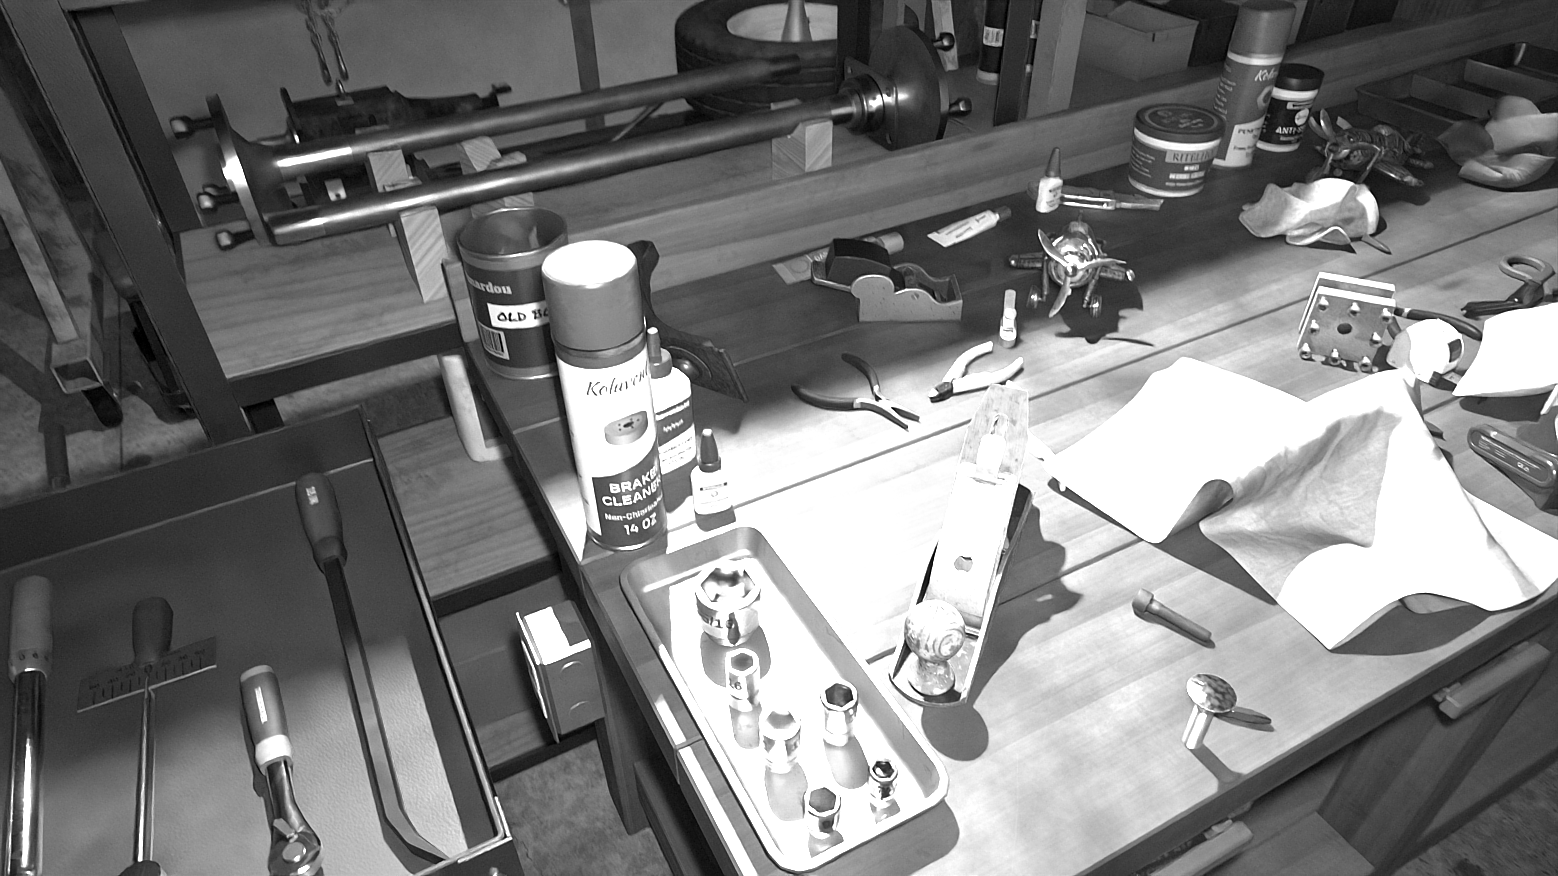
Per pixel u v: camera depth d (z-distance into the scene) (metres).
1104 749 0.633
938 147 1.171
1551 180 1.267
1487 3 3.126
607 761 1.471
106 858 0.681
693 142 1.165
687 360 0.912
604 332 0.655
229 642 0.827
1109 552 0.771
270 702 0.753
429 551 1.321
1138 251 1.145
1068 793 0.609
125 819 0.703
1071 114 1.242
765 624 0.718
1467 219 1.189
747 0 3.101
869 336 1.016
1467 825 1.520
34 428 2.379
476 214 1.219
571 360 0.672
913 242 1.174
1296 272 1.100
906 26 1.239
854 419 0.908
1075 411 0.911
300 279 1.133
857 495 0.826
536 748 1.519
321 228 1.022
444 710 0.769
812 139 1.205
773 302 1.073
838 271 1.008
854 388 0.946
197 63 3.022
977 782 0.616
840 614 0.725
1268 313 1.039
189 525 0.940
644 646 0.706
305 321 1.061
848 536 0.789
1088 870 0.573
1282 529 0.782
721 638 0.689
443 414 2.390
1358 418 0.763
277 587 0.875
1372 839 1.257
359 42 3.195
